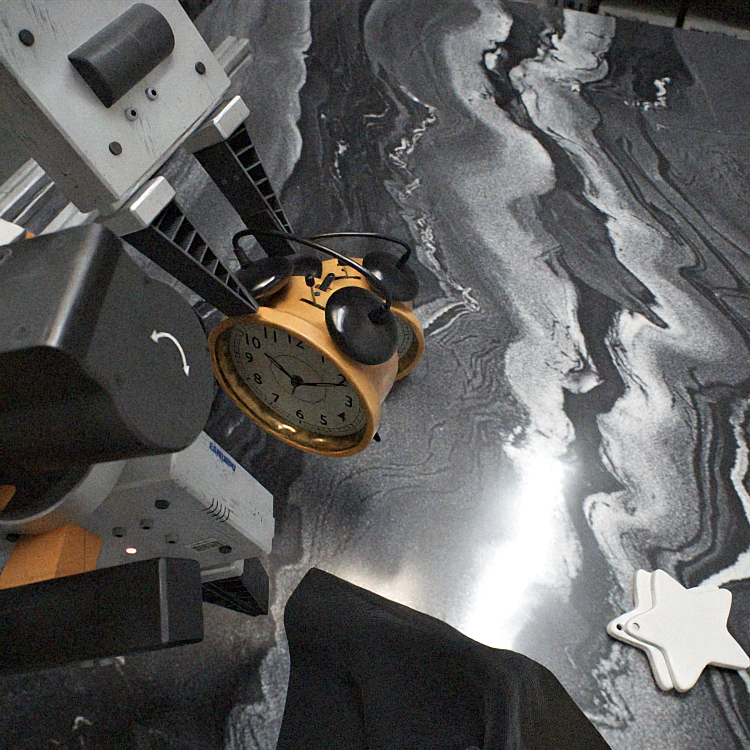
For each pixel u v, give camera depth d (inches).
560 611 19.58
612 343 24.69
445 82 33.88
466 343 24.98
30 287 7.98
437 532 21.04
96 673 19.20
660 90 32.77
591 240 27.54
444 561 20.53
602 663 18.77
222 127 14.73
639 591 19.35
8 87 11.56
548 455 22.33
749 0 79.95
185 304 9.73
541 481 21.83
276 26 37.41
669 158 30.06
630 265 26.71
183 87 14.01
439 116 32.41
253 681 18.90
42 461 9.04
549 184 29.47
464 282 26.60
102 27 12.63
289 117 32.87
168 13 13.83
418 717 17.97
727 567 20.06
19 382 7.96
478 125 31.91
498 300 26.03
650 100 32.38
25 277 8.13
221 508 12.16
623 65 34.02
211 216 29.29
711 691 18.26
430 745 17.79
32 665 9.79
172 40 13.44
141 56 12.75
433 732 17.93
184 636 9.70
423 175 30.15
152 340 8.87
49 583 10.08
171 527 12.42
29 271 8.17
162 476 11.03
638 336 24.81
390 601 19.19
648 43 34.97
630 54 34.51
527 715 17.61
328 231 28.48
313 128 32.32
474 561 20.49
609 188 29.17
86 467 10.79
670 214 28.16
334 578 19.83
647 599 19.22
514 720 17.01
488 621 19.51
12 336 7.56
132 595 9.63
